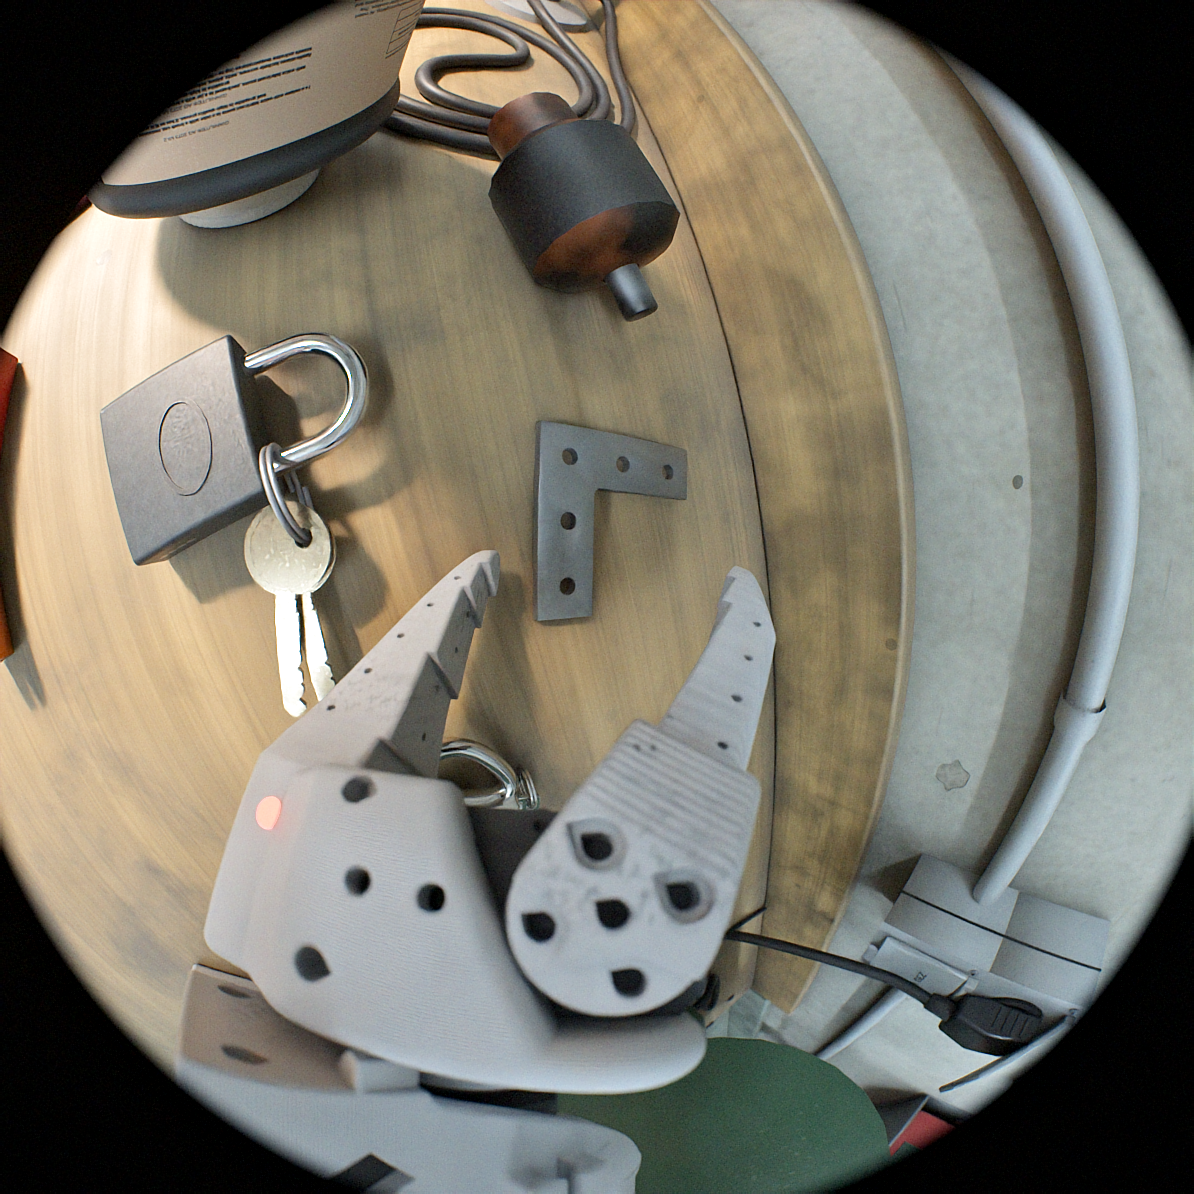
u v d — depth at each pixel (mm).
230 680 74
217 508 57
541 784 128
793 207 94
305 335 62
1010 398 76
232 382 53
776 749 208
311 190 59
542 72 80
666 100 97
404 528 96
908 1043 137
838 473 132
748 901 242
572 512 117
